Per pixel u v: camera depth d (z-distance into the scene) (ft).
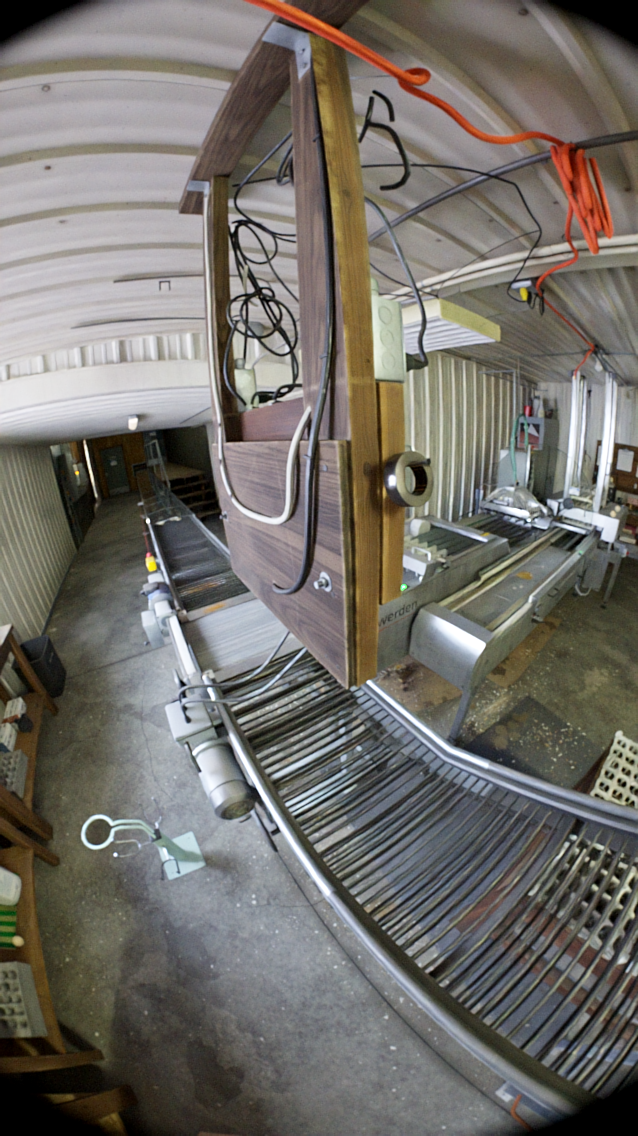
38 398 4.038
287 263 3.162
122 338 4.475
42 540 11.381
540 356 7.079
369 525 1.181
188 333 5.124
